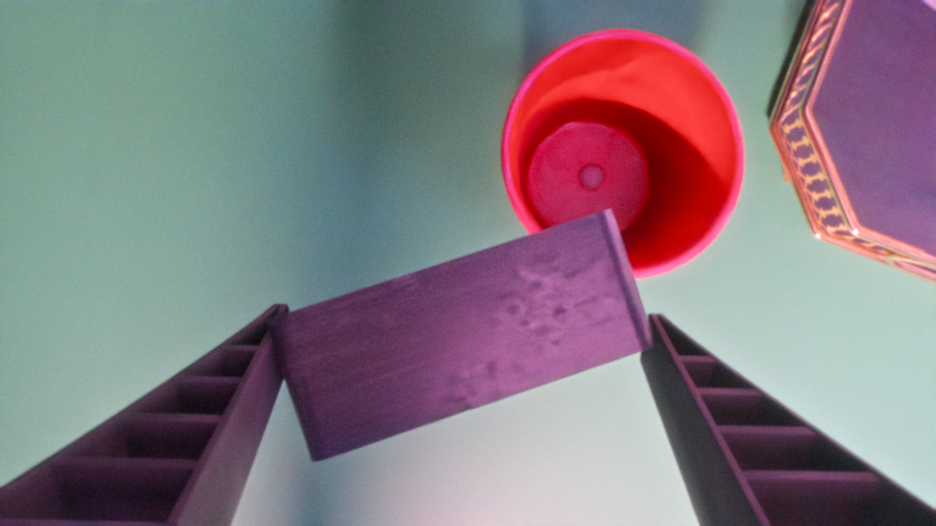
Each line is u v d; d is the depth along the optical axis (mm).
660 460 369
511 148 282
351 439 167
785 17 372
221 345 164
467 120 375
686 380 157
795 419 145
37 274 378
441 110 375
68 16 381
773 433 141
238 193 377
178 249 377
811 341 368
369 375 168
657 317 185
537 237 172
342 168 376
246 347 164
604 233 173
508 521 370
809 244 370
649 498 369
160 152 378
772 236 370
